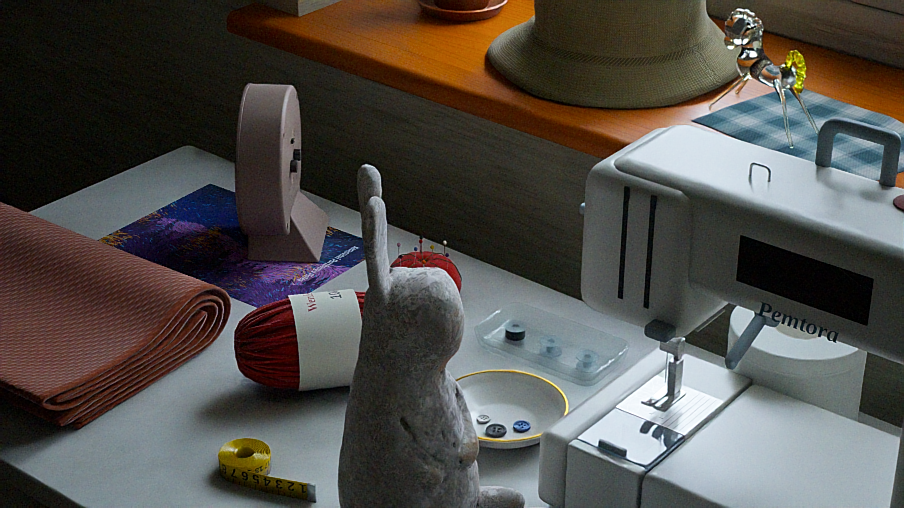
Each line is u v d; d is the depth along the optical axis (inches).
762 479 51.49
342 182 80.58
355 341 59.10
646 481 51.66
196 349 62.41
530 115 69.49
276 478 55.20
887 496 50.80
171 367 61.70
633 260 50.50
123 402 60.05
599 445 52.84
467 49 75.16
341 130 79.36
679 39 71.16
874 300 46.31
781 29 76.61
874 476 51.66
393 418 49.94
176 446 57.77
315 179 81.71
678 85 70.39
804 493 50.90
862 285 46.34
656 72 70.49
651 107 69.73
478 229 76.01
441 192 76.66
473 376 59.99
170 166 76.35
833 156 65.98
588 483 53.07
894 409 65.34
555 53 71.09
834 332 47.44
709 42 72.21
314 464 56.94
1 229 66.00
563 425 53.90
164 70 86.03
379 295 48.59
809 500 50.60
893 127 68.30
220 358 62.58
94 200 73.43
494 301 66.27
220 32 82.31
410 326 49.10
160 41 85.42
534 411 59.27
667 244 49.53
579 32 70.36
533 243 74.20
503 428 58.32
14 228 65.93
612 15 69.85
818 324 47.74
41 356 59.76
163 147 88.29
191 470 56.60
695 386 55.88
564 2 70.37
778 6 76.29
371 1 80.21
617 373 61.89
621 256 50.69
